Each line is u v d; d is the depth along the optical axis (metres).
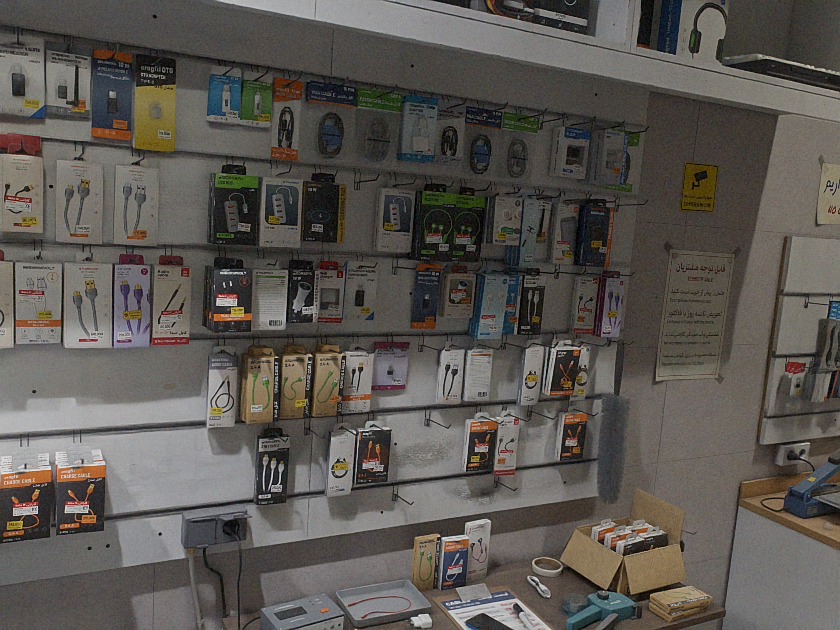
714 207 2.433
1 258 1.445
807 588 2.484
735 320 2.565
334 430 1.866
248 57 1.648
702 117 2.347
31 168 1.416
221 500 1.776
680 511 2.177
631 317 2.339
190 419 1.712
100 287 1.530
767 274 2.605
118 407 1.634
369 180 1.744
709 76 1.890
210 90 1.596
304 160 1.742
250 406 1.697
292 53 1.691
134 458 1.667
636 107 2.179
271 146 1.690
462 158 1.899
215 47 1.612
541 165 2.055
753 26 2.375
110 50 1.519
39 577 1.612
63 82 1.459
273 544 1.857
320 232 1.723
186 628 1.817
